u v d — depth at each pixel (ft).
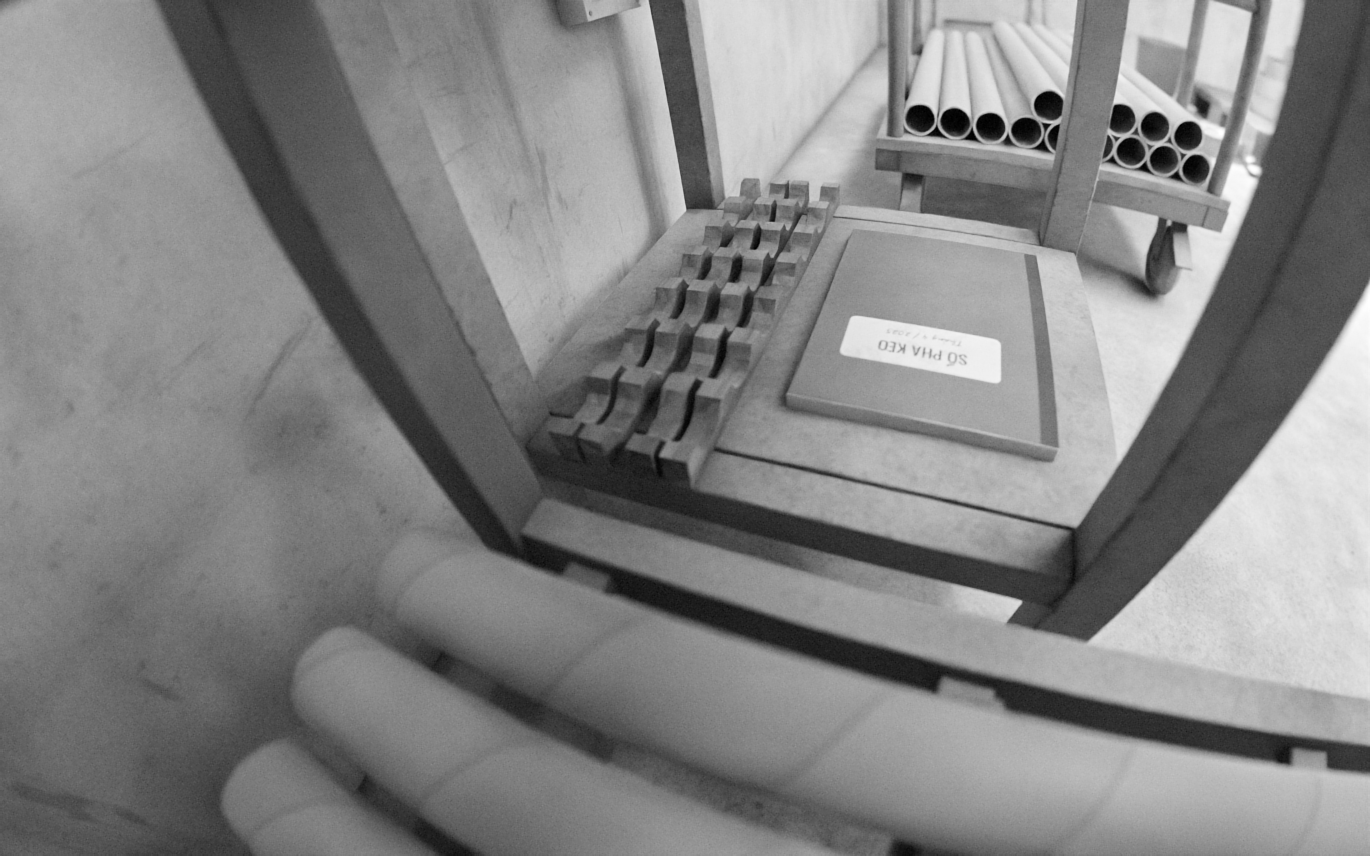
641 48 1.996
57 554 0.658
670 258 2.041
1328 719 0.487
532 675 0.699
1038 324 1.405
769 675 0.622
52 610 0.648
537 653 0.694
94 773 0.703
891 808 0.512
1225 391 0.529
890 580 1.690
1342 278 0.343
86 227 0.609
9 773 0.522
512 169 1.577
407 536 0.859
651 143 2.271
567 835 0.526
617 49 1.859
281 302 1.032
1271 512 1.462
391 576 0.813
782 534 1.269
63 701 0.658
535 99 1.567
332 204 0.566
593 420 1.437
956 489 1.153
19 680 0.573
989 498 1.120
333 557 1.304
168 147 0.700
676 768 1.422
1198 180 1.893
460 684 1.119
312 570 1.246
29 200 0.497
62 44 0.439
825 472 1.256
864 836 1.208
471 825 0.556
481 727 0.645
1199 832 0.370
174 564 0.898
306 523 1.211
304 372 1.130
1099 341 2.237
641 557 0.992
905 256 1.733
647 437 1.283
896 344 1.437
